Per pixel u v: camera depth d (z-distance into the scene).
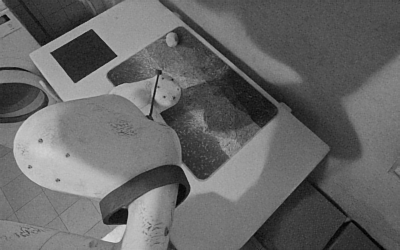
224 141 0.724
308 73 0.742
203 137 0.729
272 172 0.692
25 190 1.477
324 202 1.062
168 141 0.196
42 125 0.178
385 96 0.595
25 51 1.161
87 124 0.183
